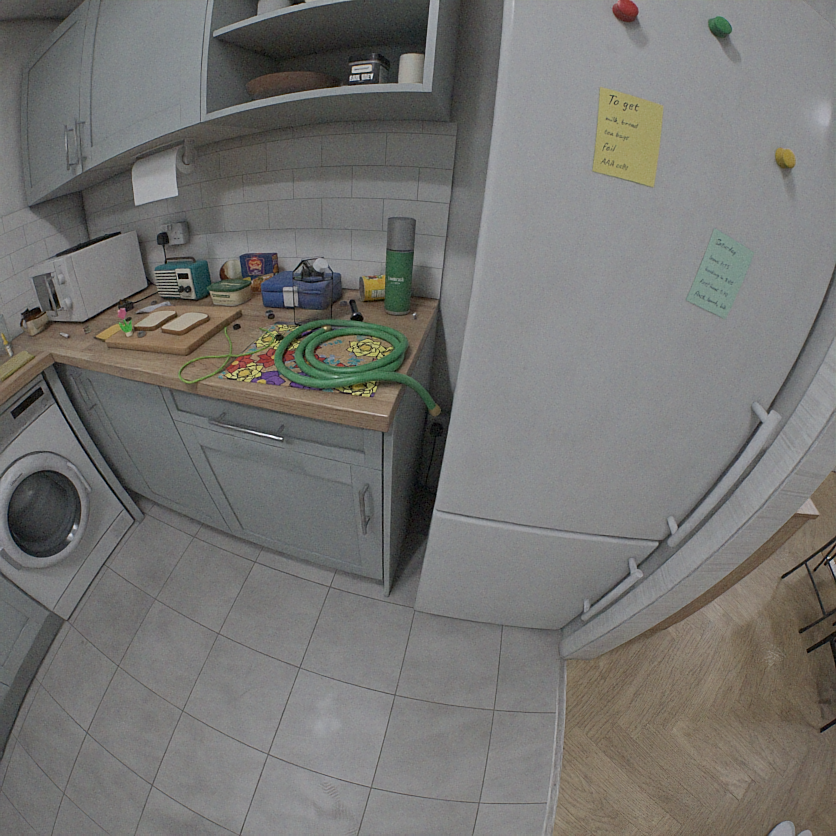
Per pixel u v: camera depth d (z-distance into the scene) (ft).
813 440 0.918
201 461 2.801
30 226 2.309
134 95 1.444
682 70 0.536
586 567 2.349
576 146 0.863
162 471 3.246
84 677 2.045
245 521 3.394
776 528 1.276
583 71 0.677
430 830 1.615
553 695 2.793
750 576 3.657
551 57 0.673
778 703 1.795
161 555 3.711
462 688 2.915
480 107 2.152
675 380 1.298
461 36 1.727
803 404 0.995
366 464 2.284
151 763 1.600
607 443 1.598
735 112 0.547
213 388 1.968
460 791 1.977
